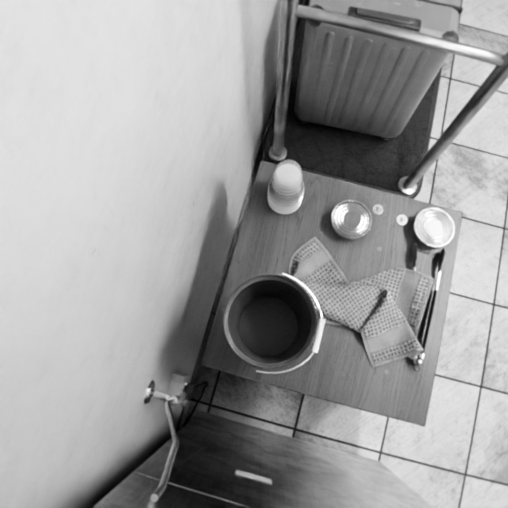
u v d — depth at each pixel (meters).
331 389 0.916
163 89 0.583
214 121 0.909
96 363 0.603
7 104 0.300
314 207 1.013
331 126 1.556
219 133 0.984
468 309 1.704
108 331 0.618
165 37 0.541
